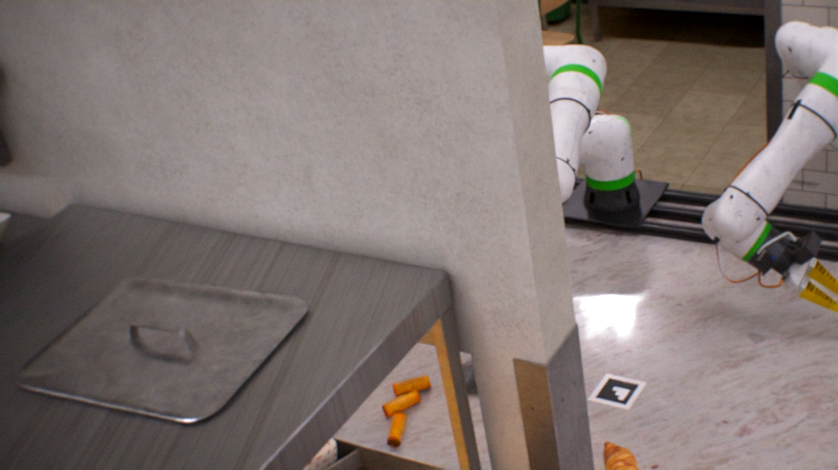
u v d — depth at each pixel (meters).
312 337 1.424
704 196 3.099
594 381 2.515
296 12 1.412
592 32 6.354
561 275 1.536
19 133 1.831
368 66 1.403
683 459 2.260
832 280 2.539
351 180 1.522
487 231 1.454
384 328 1.421
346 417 1.351
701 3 5.833
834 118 2.364
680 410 2.391
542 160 1.432
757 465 2.216
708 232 2.515
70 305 1.568
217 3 1.468
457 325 1.573
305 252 1.611
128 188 1.766
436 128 1.404
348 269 1.555
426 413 2.494
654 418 2.380
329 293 1.508
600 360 2.578
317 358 1.383
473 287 1.519
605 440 2.341
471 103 1.358
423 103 1.393
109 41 1.607
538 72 1.387
